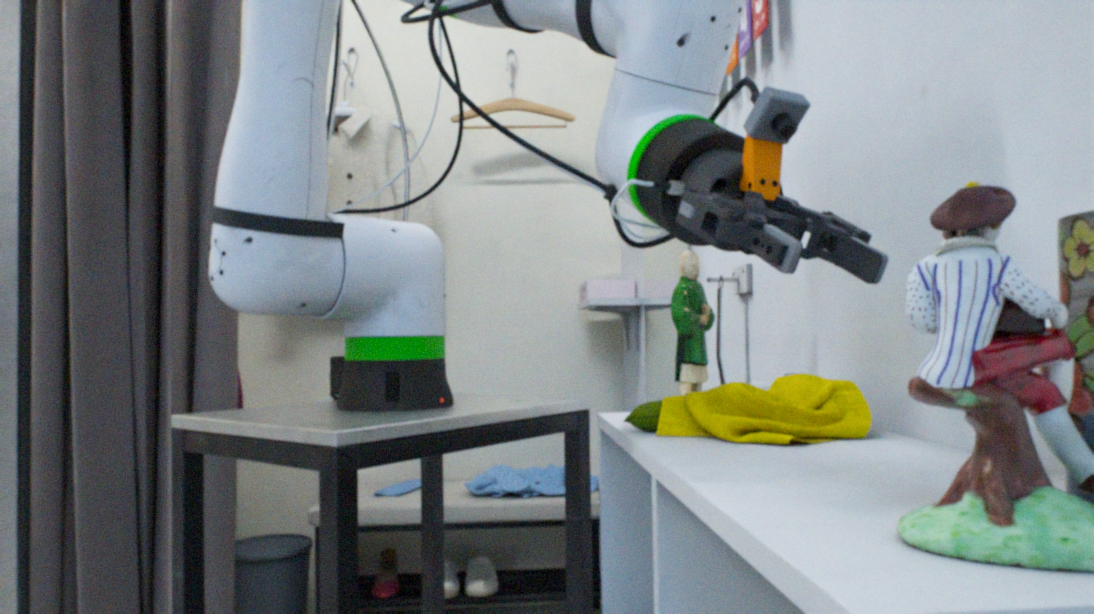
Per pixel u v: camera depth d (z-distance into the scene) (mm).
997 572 329
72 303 1357
